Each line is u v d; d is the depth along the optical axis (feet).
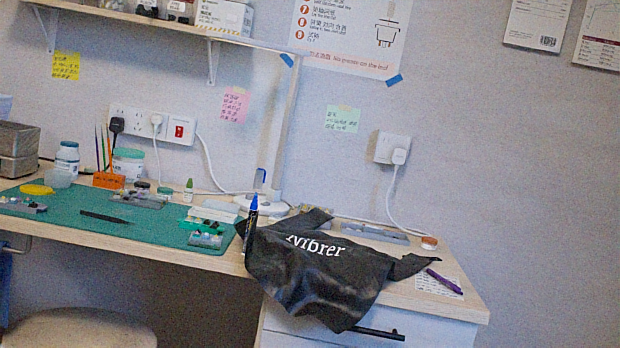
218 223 4.307
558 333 5.663
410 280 4.074
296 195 5.561
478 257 5.581
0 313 4.086
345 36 5.314
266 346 3.875
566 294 5.601
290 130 5.470
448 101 5.371
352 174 5.509
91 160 5.590
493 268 5.592
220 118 5.475
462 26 5.265
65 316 4.636
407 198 5.522
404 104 5.391
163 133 5.411
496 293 5.628
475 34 5.271
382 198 5.532
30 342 4.174
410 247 4.912
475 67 5.315
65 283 5.789
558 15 5.162
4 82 5.510
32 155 4.824
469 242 5.563
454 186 5.487
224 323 5.786
